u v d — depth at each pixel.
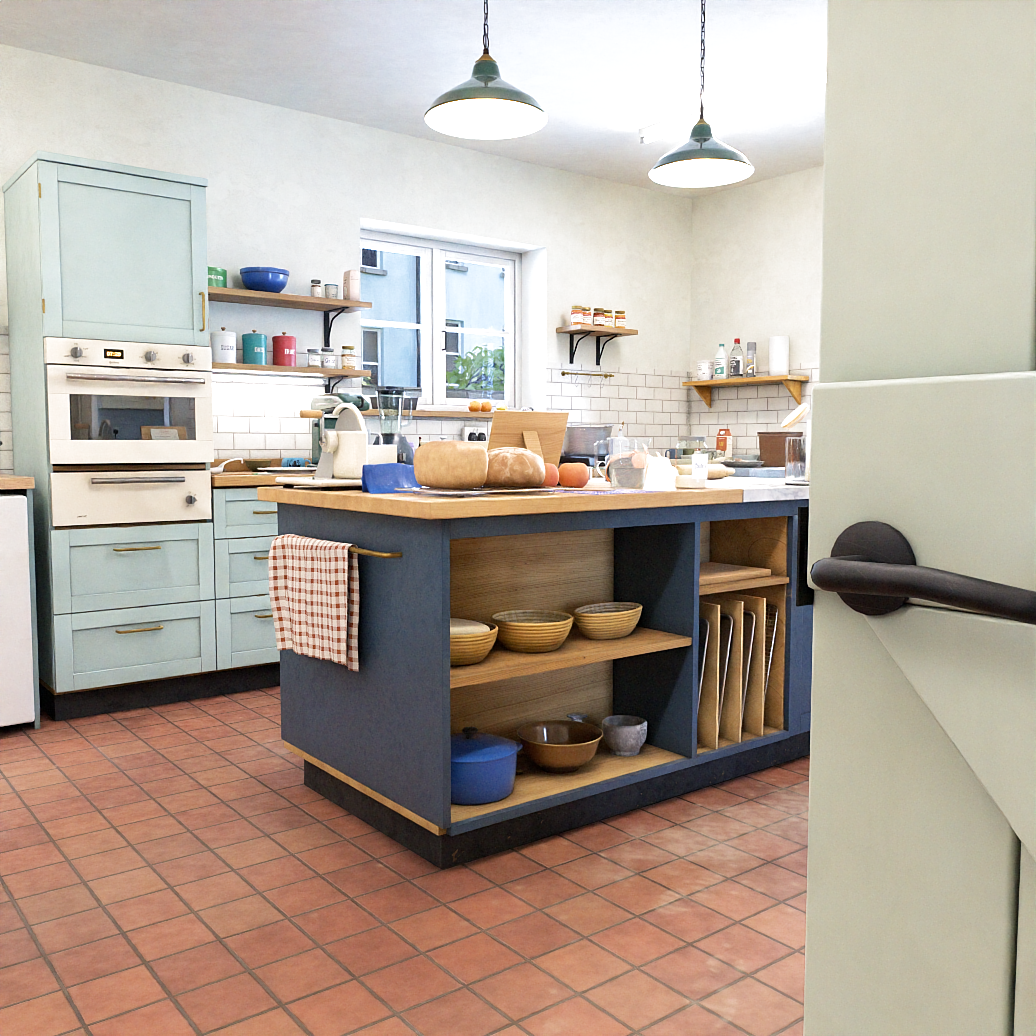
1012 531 0.476
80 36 3.811
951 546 0.502
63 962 1.956
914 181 0.533
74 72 4.050
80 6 3.549
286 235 4.655
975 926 0.523
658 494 2.625
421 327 5.415
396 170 4.994
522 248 5.658
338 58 4.026
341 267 4.839
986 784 0.494
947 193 0.518
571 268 5.738
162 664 3.813
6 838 2.570
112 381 3.615
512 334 5.800
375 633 2.507
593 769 2.719
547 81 4.278
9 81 3.907
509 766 2.483
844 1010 0.593
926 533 0.513
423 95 4.452
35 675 3.540
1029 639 0.473
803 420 5.726
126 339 3.660
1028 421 0.468
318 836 2.585
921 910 0.548
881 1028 0.572
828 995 0.602
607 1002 1.817
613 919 2.135
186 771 3.097
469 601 2.707
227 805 2.806
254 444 4.618
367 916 2.147
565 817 2.623
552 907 2.190
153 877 2.340
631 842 2.548
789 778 3.038
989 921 0.516
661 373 6.243
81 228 3.549
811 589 0.600
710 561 3.299
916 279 0.535
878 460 0.534
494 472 2.481
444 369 5.523
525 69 4.142
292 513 2.863
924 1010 0.549
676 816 2.727
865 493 0.542
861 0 0.555
